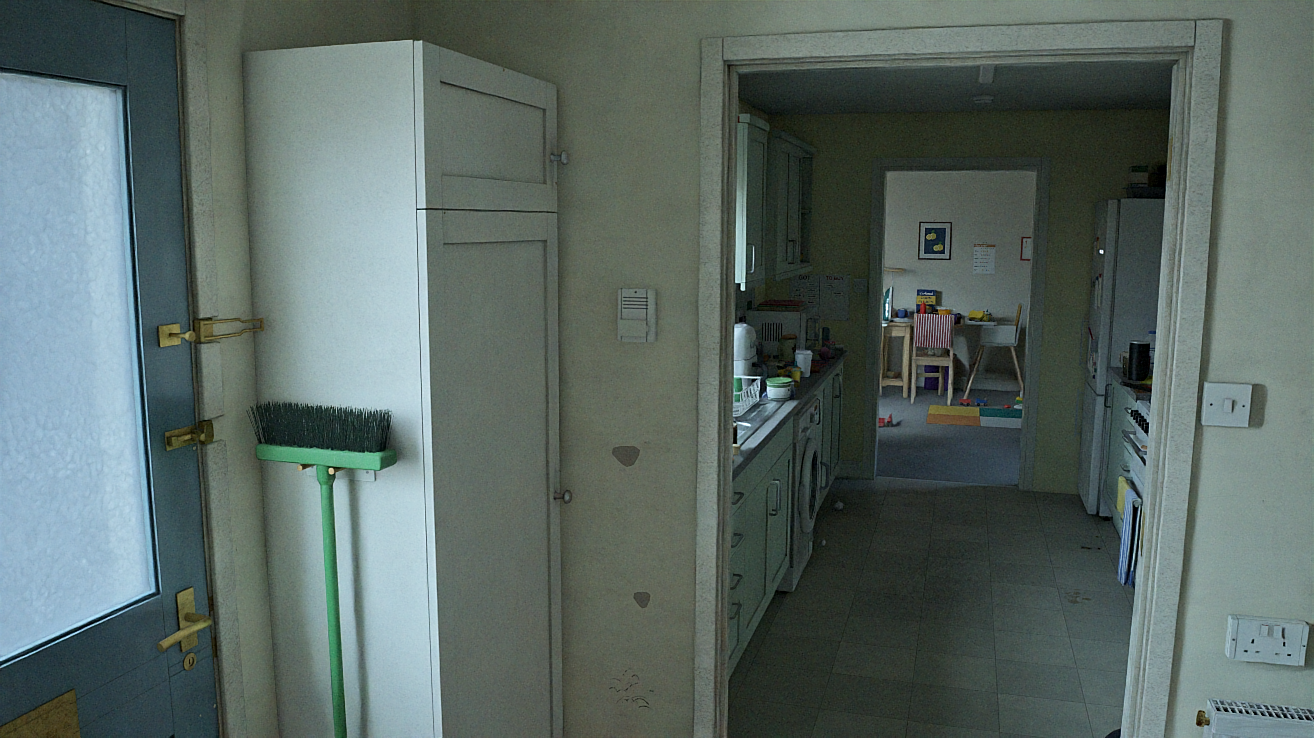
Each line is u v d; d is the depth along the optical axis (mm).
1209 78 1876
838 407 6218
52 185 1462
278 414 1806
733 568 3400
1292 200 1875
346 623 1915
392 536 1855
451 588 1899
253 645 1924
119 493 1615
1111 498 5440
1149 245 5456
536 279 2232
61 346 1493
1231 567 1997
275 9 1895
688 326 2271
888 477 6757
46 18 1410
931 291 10302
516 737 2239
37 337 1451
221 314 1802
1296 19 1829
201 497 1775
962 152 6259
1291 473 1940
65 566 1515
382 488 1847
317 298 1833
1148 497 2067
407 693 1895
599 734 2484
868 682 3719
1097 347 5675
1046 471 6371
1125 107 5854
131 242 1599
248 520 1898
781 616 4358
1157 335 2135
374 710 1924
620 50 2229
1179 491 1994
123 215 1592
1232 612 2008
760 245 4950
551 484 2350
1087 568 4950
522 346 2178
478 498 2009
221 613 1811
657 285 2279
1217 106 1878
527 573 2259
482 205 1949
